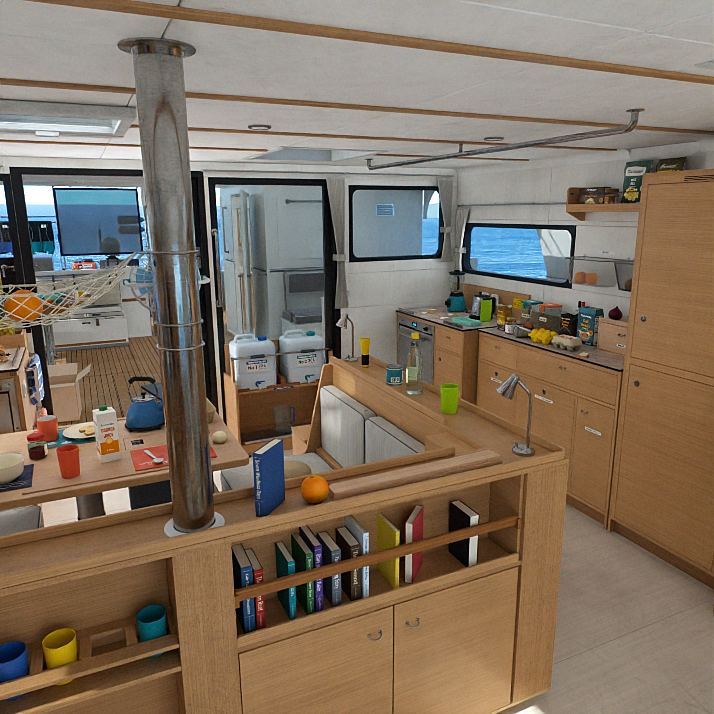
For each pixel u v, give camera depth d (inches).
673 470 110.91
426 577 71.76
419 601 69.14
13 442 98.07
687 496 108.82
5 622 56.33
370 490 65.95
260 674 61.95
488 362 158.79
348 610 65.21
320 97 71.01
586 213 146.51
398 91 67.76
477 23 43.34
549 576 77.77
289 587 61.82
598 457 127.26
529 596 76.94
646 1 38.99
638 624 98.45
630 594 106.14
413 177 186.71
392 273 190.62
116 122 86.95
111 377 248.50
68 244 307.12
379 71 58.01
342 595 68.50
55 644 56.98
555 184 154.82
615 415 121.92
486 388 160.81
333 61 54.03
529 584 76.47
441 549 77.51
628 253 136.59
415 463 73.48
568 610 102.00
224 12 40.60
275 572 67.67
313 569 63.02
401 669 70.16
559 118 88.48
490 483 78.63
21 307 47.68
